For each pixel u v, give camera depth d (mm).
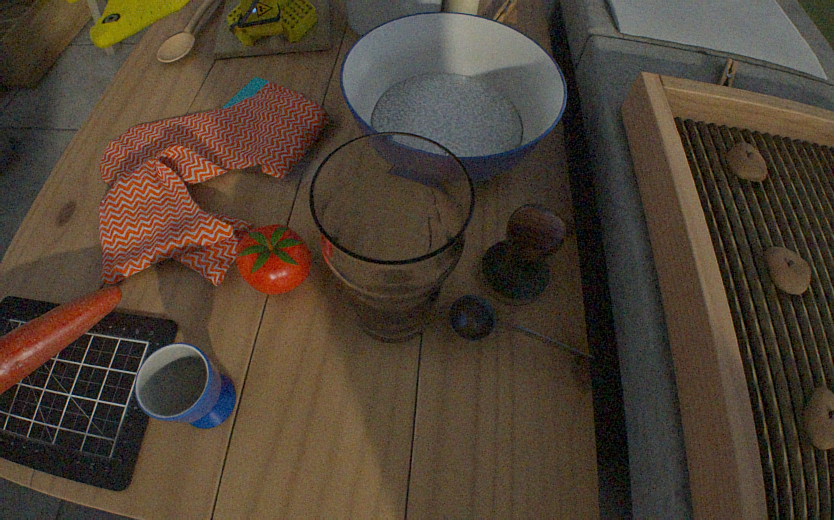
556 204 414
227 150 426
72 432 291
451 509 283
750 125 370
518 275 348
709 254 268
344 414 312
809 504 220
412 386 324
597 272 449
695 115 371
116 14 156
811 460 230
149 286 355
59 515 860
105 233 368
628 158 367
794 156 362
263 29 464
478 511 283
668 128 324
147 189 382
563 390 326
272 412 310
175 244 354
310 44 507
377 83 433
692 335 258
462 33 434
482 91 440
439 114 417
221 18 534
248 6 438
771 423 245
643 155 344
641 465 277
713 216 320
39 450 282
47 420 294
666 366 277
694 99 356
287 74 493
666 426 260
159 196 385
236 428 304
